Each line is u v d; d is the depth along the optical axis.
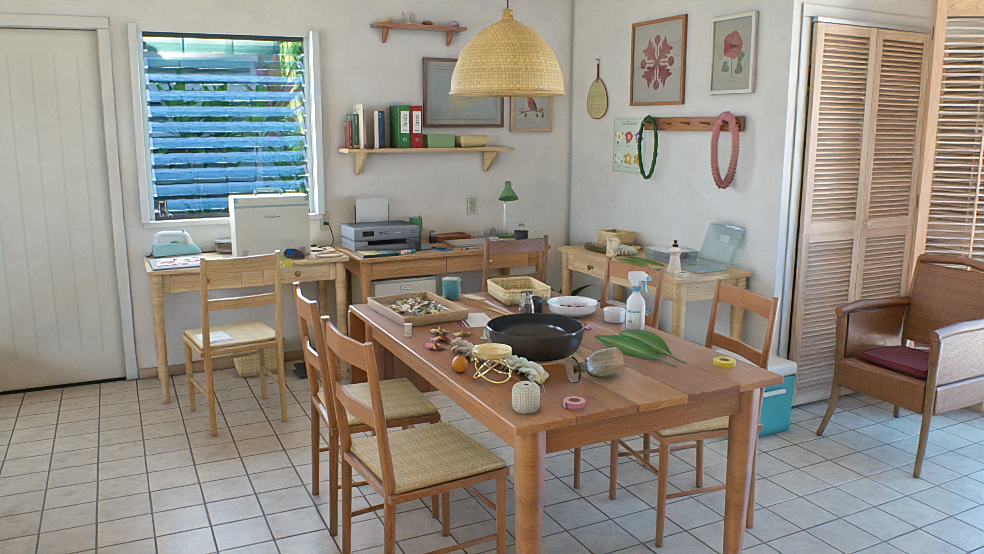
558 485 3.298
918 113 4.223
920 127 4.250
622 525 2.962
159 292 4.120
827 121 3.925
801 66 3.825
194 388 4.497
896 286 4.400
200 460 3.523
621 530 2.925
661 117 4.680
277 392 4.440
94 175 4.397
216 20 4.499
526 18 5.365
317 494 3.202
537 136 5.567
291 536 2.875
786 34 3.807
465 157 5.351
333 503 2.848
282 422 3.989
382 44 4.958
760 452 3.625
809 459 3.543
